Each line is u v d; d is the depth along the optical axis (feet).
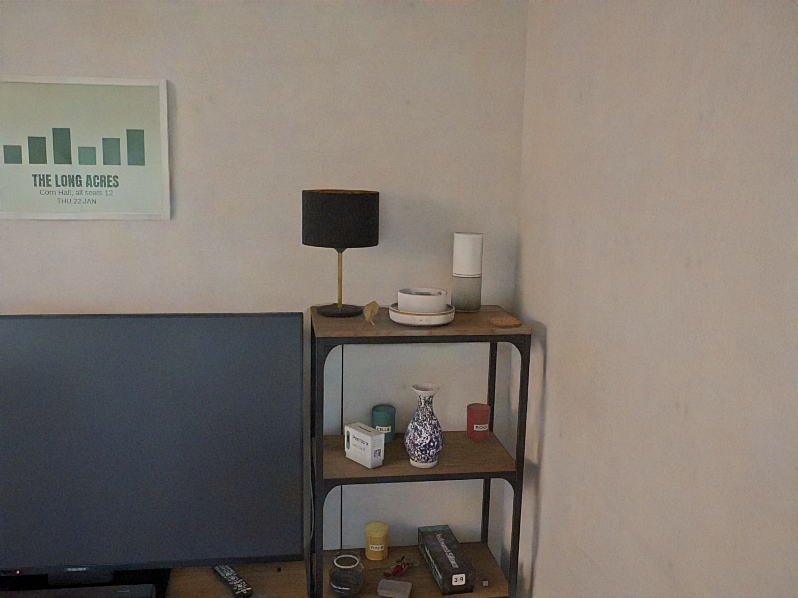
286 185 7.636
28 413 6.924
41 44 7.065
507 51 7.723
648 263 5.241
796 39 3.717
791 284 3.775
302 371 7.239
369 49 7.518
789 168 3.782
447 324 7.127
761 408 4.017
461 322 7.225
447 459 7.512
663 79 5.014
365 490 8.351
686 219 4.749
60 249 7.421
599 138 6.019
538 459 7.470
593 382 6.165
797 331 3.733
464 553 7.814
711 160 4.468
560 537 6.894
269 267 7.757
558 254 6.914
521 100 7.834
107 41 7.146
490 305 8.071
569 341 6.667
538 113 7.410
